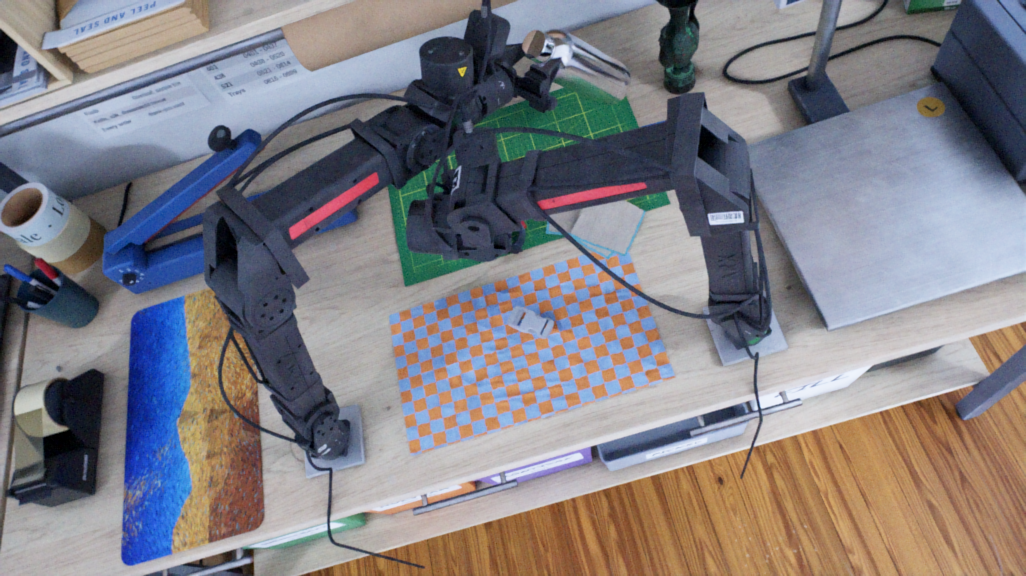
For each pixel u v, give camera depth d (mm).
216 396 1145
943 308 966
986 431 1685
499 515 1661
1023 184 1019
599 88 1050
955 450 1681
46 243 1247
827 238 987
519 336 1080
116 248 1184
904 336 961
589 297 1084
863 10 1214
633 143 660
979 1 976
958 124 1022
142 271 1211
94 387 1177
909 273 941
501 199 721
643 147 651
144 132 1340
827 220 999
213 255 739
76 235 1278
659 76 1245
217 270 754
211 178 1097
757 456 1769
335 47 965
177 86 1265
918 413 1734
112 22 768
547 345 1064
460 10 960
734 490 1745
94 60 797
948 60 1071
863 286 947
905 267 946
